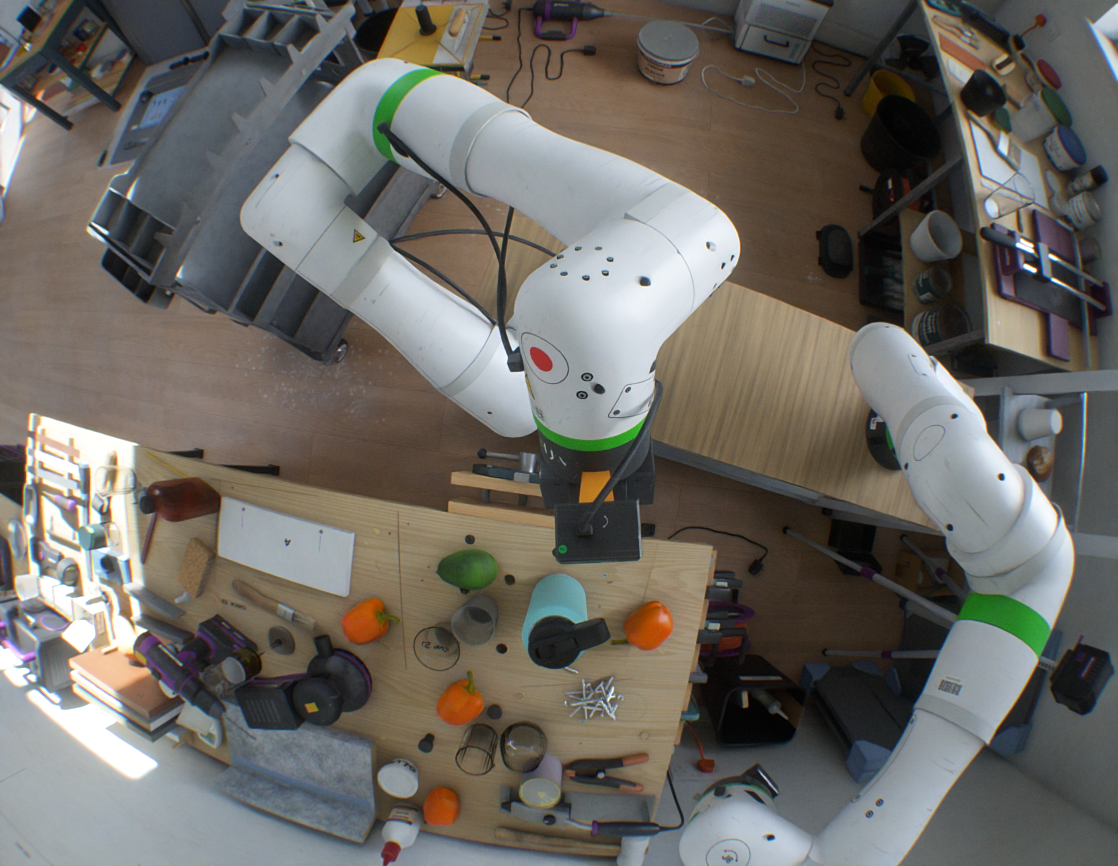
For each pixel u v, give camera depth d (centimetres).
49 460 88.6
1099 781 60.1
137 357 178.8
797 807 105.9
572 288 34.6
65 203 184.1
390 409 178.0
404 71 50.6
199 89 84.9
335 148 52.1
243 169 109.4
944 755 35.1
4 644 63.1
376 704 88.6
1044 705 98.6
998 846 64.7
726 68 187.1
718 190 183.3
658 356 98.2
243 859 59.8
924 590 167.3
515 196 48.7
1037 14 95.7
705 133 184.8
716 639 95.7
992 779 96.6
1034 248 93.4
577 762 86.9
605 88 185.8
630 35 187.8
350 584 90.0
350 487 176.4
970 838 72.8
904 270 152.2
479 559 84.9
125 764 68.2
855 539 175.7
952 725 36.2
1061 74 96.3
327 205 55.8
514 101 185.3
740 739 139.2
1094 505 100.8
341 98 51.2
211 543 90.2
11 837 23.0
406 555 90.5
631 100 185.5
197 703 65.3
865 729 130.7
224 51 85.5
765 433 97.5
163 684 71.5
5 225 184.1
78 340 179.2
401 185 150.4
